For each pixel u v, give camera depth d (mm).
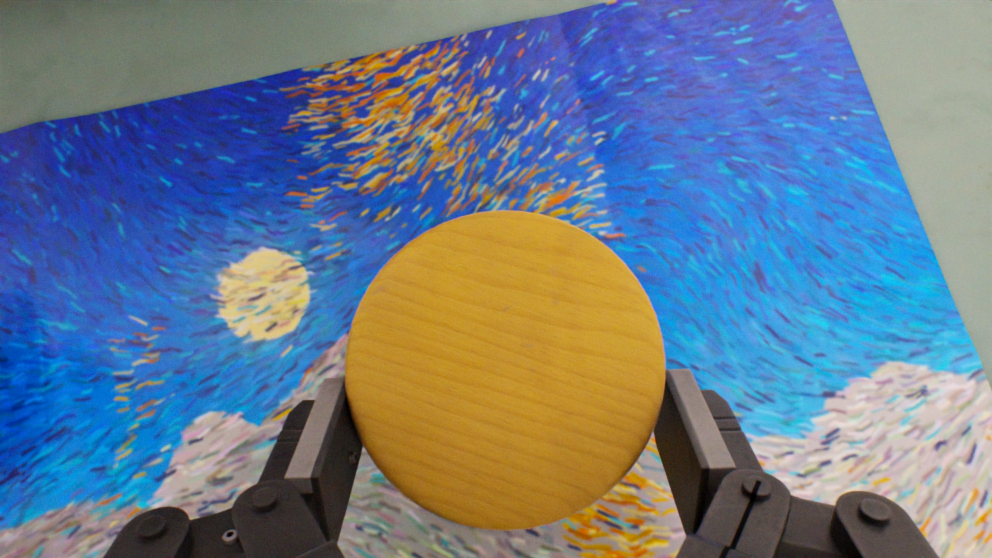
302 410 157
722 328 248
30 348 260
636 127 272
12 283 268
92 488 245
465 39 289
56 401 254
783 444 236
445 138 277
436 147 276
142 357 258
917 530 113
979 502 228
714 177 265
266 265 265
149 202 276
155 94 291
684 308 251
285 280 263
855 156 264
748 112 272
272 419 249
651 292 254
